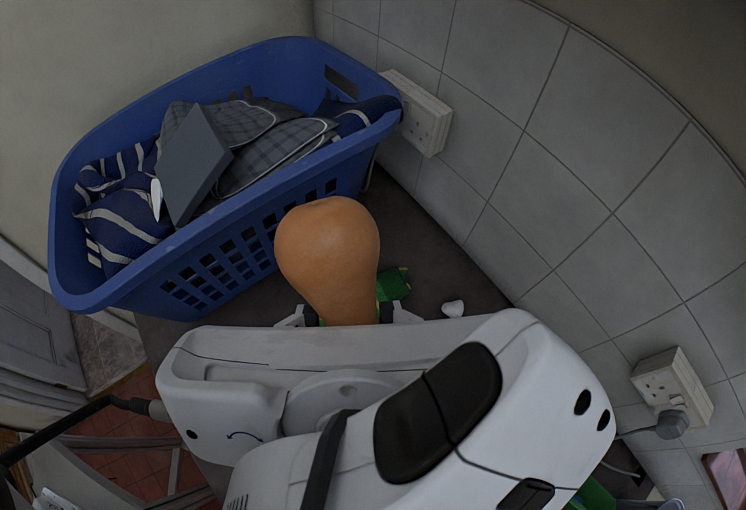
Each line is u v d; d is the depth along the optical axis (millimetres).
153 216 363
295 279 176
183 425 104
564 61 249
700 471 202
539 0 230
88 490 284
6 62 183
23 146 304
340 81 653
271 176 332
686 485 229
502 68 321
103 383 1117
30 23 182
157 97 445
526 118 335
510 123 360
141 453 972
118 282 254
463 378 55
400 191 675
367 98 478
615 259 310
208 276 407
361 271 180
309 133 396
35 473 244
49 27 219
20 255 396
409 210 650
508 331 55
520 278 497
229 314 515
